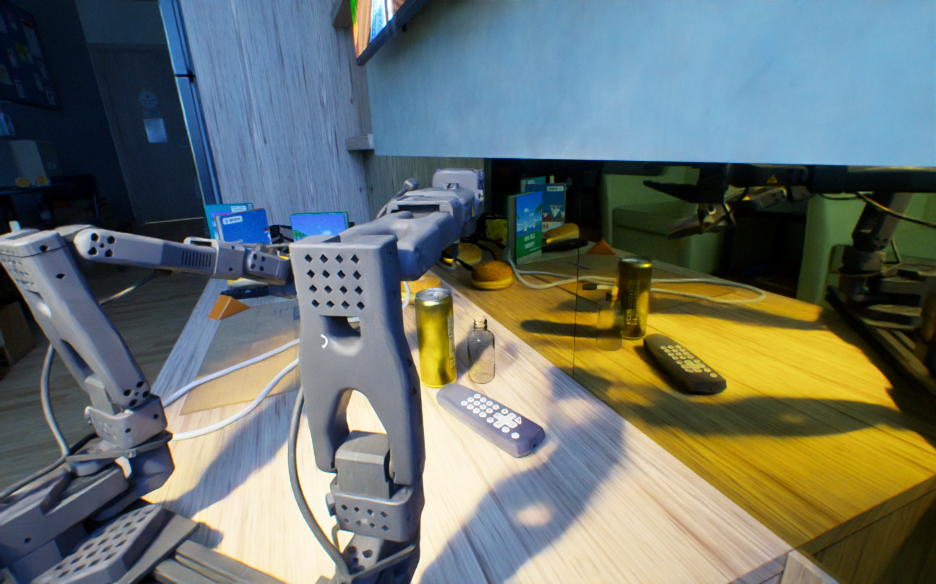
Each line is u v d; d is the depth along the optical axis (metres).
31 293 0.305
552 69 0.464
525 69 0.512
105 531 0.338
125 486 0.349
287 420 0.556
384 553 0.252
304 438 0.519
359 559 0.239
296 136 1.752
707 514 0.388
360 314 0.210
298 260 0.209
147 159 5.987
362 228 0.272
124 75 5.651
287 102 1.707
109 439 0.349
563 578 0.338
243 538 0.388
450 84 0.727
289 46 1.658
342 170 1.851
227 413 0.578
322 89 1.738
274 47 1.641
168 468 0.376
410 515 0.249
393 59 1.019
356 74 1.716
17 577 0.294
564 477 0.439
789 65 0.255
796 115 0.255
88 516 0.333
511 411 0.515
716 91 0.299
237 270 0.409
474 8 0.607
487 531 0.382
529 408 0.554
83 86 5.075
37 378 1.844
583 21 0.409
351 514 0.251
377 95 1.223
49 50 4.401
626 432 0.500
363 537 0.253
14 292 3.127
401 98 1.008
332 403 0.233
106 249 0.309
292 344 0.755
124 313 2.576
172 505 0.429
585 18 0.406
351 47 1.725
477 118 0.652
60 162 4.246
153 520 0.349
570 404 0.558
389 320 0.210
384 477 0.239
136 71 5.683
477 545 0.370
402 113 1.019
